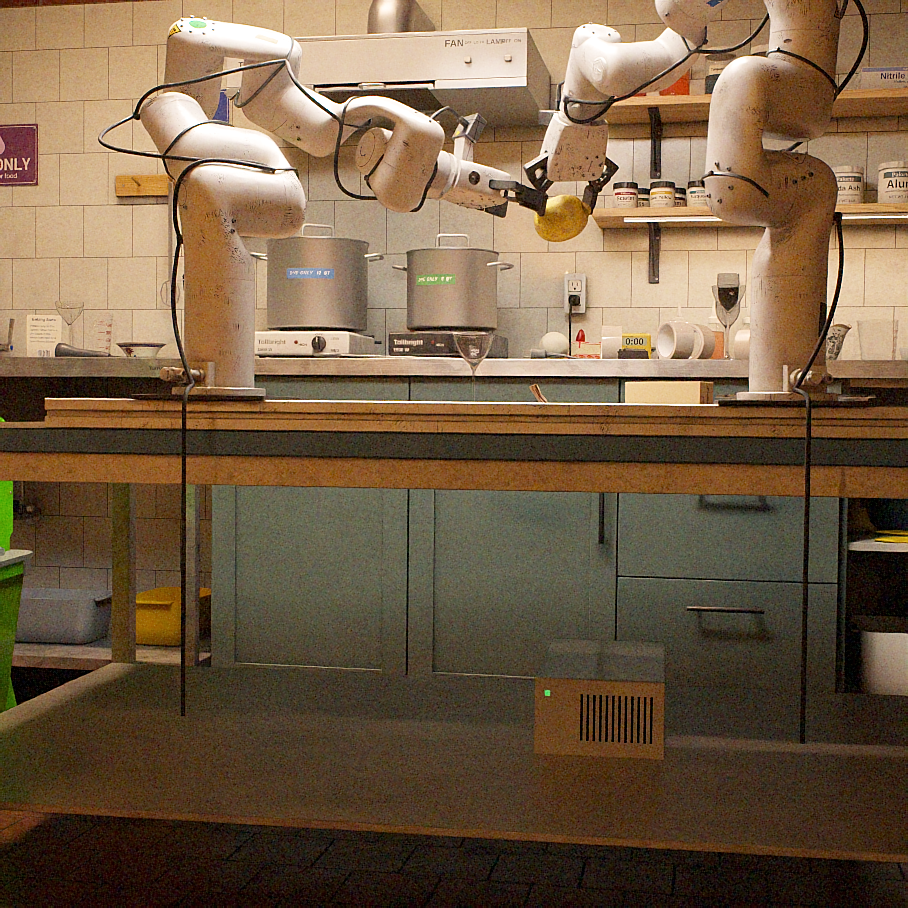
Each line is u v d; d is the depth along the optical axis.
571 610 3.112
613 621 3.086
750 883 2.235
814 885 2.229
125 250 3.925
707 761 2.122
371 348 3.559
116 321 3.937
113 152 3.922
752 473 1.658
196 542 3.271
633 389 2.452
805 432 1.649
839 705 2.541
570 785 1.977
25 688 3.715
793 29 1.658
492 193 2.100
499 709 2.476
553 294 3.693
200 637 3.590
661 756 2.129
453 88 3.270
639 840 1.734
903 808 1.880
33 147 3.966
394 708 2.475
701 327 3.200
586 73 2.046
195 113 1.905
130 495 2.875
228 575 3.259
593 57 2.018
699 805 1.884
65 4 3.936
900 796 1.939
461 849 2.392
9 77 3.977
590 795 1.927
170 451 1.760
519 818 1.814
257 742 2.212
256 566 3.253
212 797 1.897
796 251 1.672
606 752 2.142
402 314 3.775
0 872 2.248
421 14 3.551
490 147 3.713
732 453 1.651
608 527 3.082
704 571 3.044
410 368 3.137
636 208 3.423
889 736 2.300
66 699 2.520
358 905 2.117
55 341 3.488
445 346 3.275
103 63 3.920
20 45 3.967
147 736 2.244
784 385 1.676
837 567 2.989
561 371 3.071
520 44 3.236
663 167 3.626
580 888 2.203
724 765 2.099
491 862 2.325
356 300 3.421
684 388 2.391
